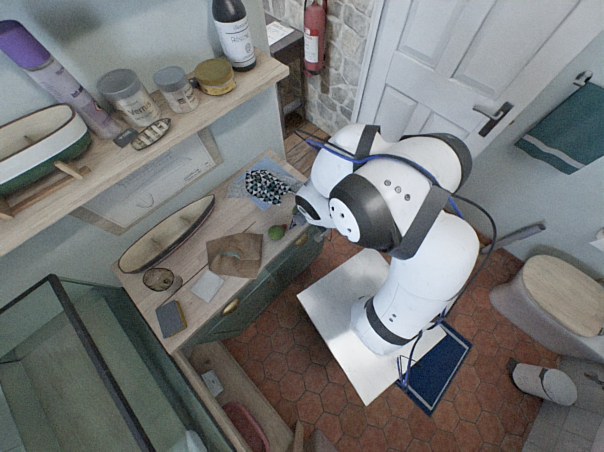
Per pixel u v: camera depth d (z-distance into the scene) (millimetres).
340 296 832
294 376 1425
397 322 406
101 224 718
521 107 920
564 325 1154
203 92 589
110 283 918
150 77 568
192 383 808
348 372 733
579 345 1176
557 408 1278
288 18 1677
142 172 705
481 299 1619
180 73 505
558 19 714
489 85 953
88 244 738
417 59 1098
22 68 372
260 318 1566
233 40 547
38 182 471
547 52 771
